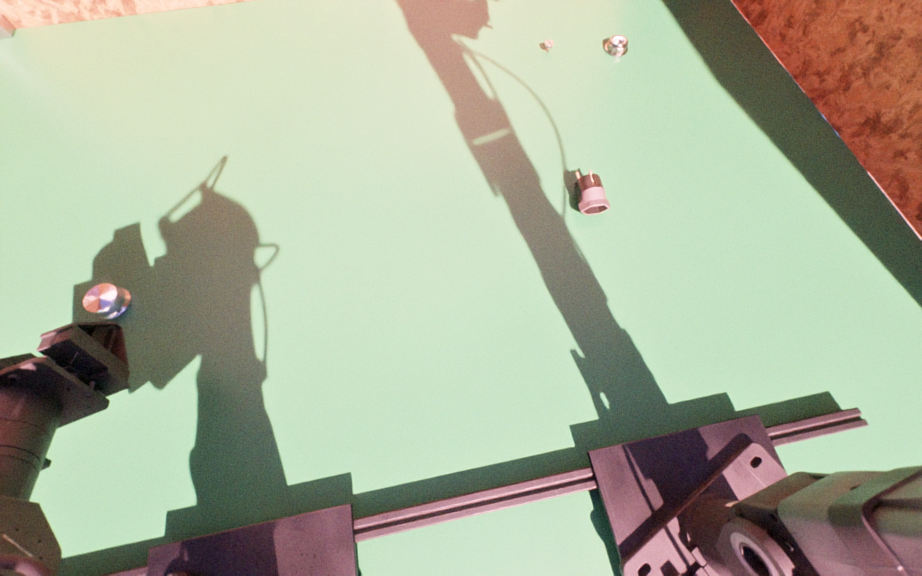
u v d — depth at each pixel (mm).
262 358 467
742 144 603
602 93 650
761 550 254
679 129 616
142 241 535
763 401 446
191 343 475
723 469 384
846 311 490
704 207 555
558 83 660
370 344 474
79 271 516
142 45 702
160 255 526
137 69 676
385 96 648
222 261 522
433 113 632
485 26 722
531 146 603
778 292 501
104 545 390
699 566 353
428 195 565
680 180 575
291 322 486
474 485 411
